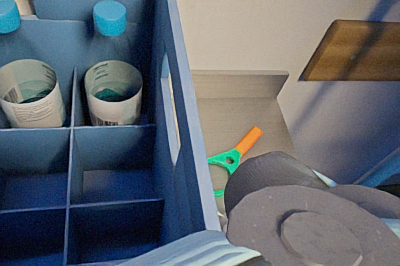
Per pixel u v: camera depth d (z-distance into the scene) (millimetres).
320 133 810
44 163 429
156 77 381
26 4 413
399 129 858
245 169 80
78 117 425
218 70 546
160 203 355
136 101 397
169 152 302
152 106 440
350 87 669
